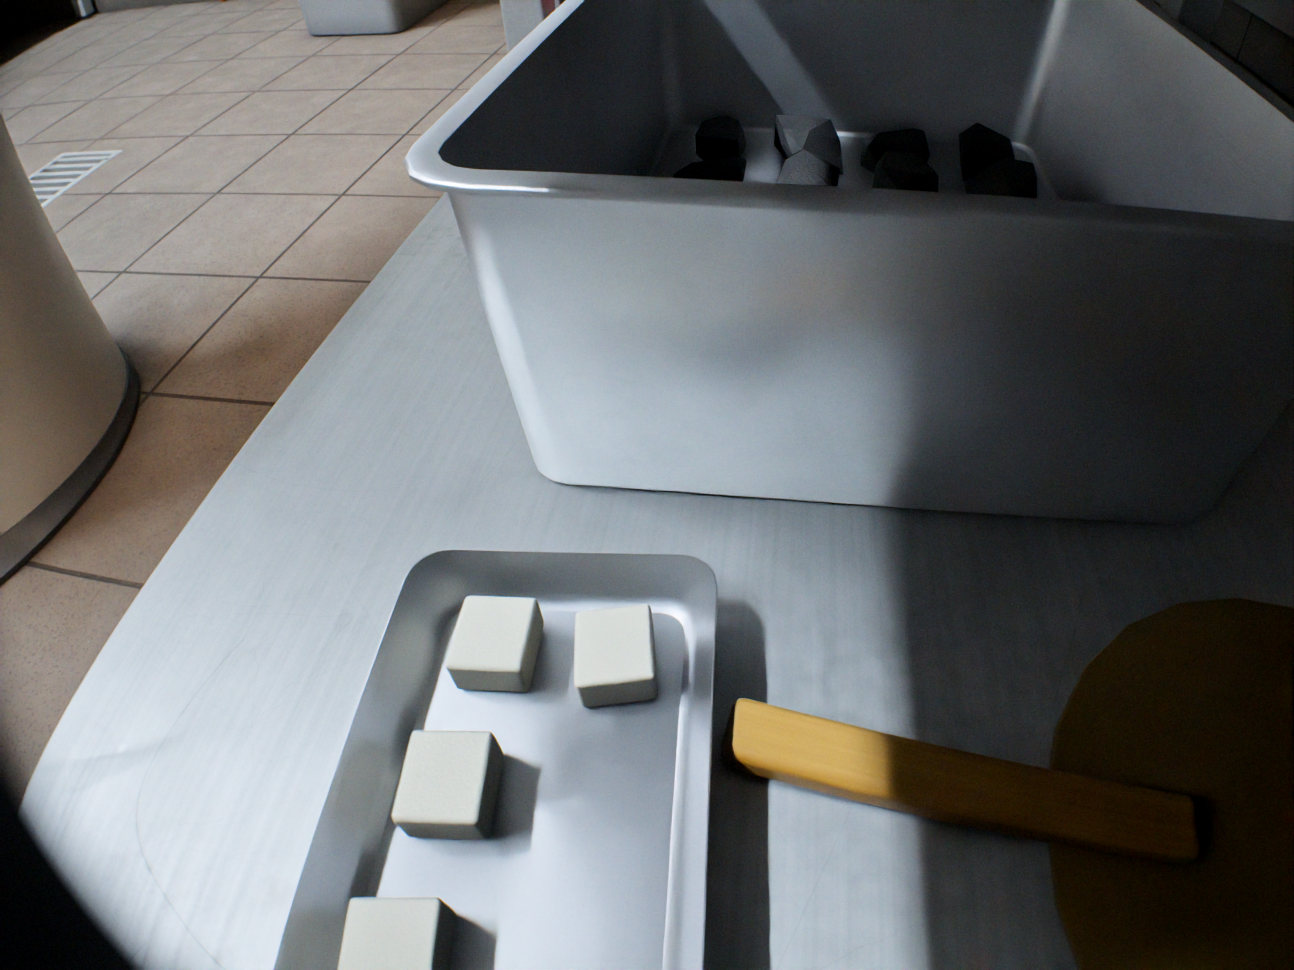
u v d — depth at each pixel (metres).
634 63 0.523
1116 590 0.304
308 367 0.403
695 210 0.238
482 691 0.263
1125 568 0.313
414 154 0.243
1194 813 0.222
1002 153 0.568
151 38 1.610
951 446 0.304
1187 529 0.329
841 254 0.245
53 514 0.525
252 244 0.860
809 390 0.288
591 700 0.255
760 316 0.265
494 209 0.243
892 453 0.309
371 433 0.365
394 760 0.241
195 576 0.297
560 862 0.220
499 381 0.398
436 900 0.194
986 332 0.262
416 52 1.426
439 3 1.684
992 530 0.328
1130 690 0.264
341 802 0.216
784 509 0.335
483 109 0.280
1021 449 0.302
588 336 0.278
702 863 0.205
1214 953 0.195
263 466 0.346
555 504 0.334
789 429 0.304
